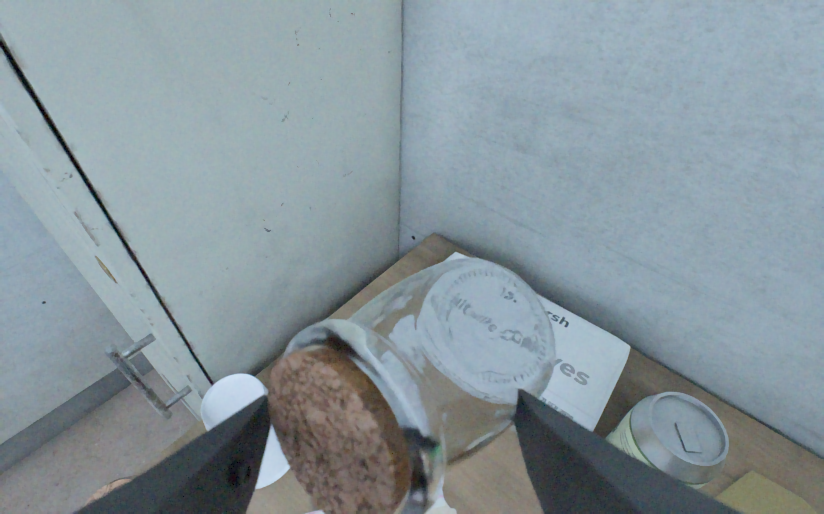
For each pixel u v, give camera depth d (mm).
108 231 341
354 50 441
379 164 569
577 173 439
